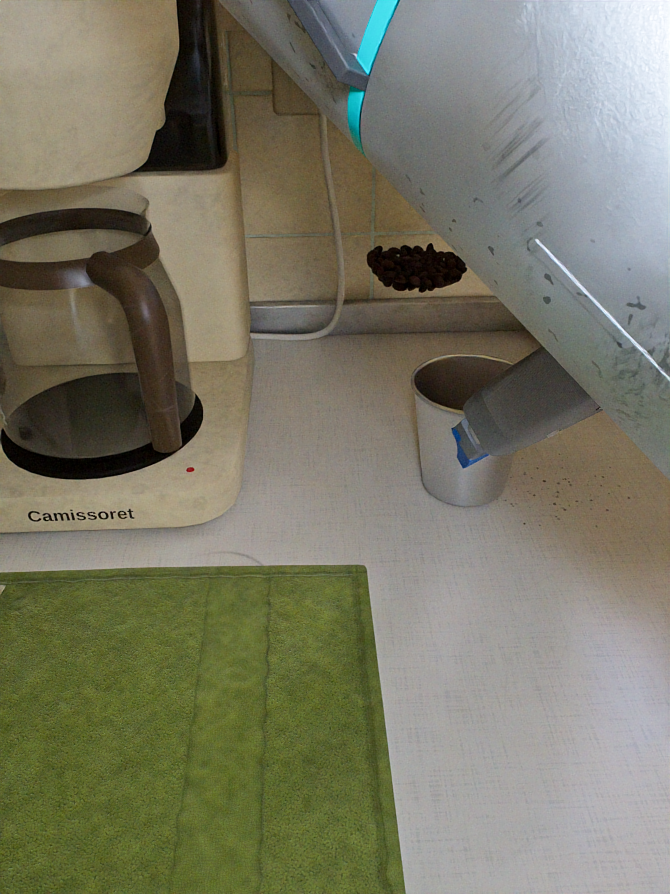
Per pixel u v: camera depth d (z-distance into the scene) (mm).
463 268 511
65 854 298
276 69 577
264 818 309
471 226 129
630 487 495
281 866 293
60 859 296
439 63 113
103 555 445
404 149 130
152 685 365
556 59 102
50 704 356
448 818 311
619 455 526
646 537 454
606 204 107
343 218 643
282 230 646
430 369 482
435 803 316
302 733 342
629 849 299
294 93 586
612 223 108
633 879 290
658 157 100
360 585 420
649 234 105
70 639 389
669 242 104
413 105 121
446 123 118
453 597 414
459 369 491
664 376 116
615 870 293
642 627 395
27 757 333
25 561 441
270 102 590
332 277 671
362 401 590
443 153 122
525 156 111
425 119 121
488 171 117
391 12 114
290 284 673
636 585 421
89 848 300
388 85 122
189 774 326
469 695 361
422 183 133
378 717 349
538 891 287
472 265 143
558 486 497
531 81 105
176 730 344
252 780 323
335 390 605
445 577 427
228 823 308
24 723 348
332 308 672
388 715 352
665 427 124
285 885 287
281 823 307
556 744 339
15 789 321
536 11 101
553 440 542
